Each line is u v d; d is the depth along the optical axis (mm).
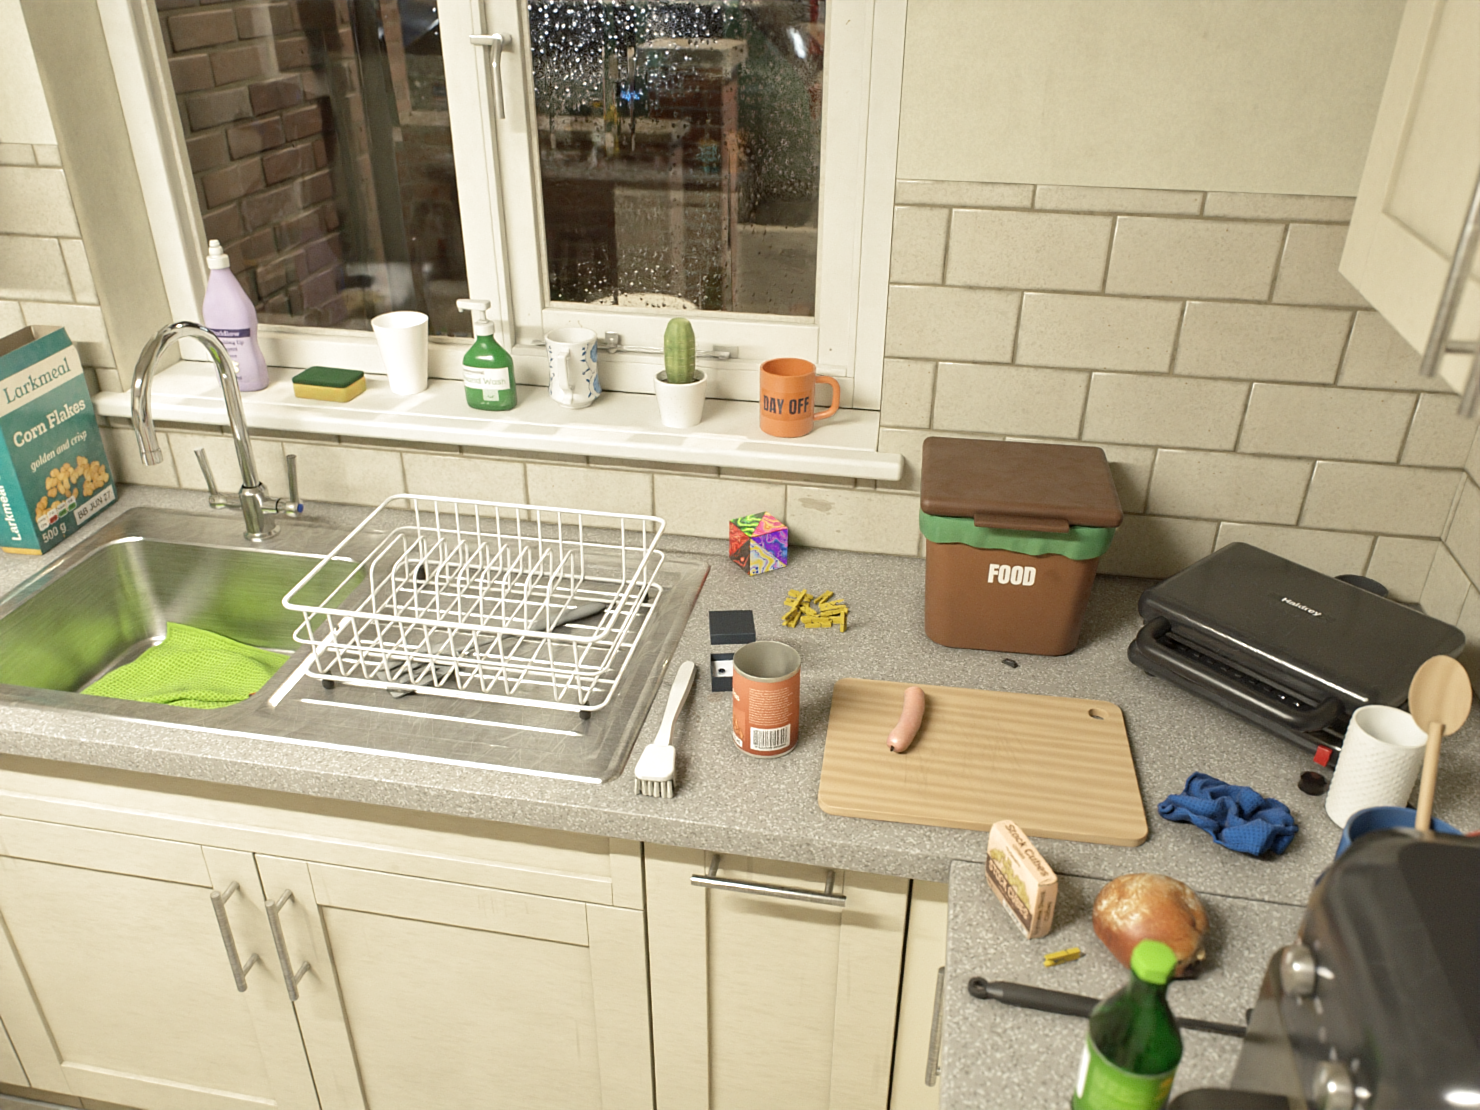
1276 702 1240
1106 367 1527
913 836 1195
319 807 1380
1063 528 1349
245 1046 1641
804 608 1574
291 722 1357
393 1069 1601
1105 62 1360
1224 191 1401
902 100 1422
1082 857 1169
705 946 1356
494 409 1766
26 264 1764
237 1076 1681
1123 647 1506
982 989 1012
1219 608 1362
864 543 1719
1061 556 1403
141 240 1851
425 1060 1577
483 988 1481
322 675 1406
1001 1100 929
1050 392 1557
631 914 1354
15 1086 1918
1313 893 769
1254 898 1122
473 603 1605
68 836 1482
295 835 1403
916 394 1594
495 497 1804
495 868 1361
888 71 1548
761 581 1653
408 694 1417
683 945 1362
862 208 1640
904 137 1442
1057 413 1569
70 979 1645
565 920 1381
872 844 1185
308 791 1301
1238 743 1331
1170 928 1021
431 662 1361
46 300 1789
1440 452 1497
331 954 1504
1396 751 1138
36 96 1635
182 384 1870
